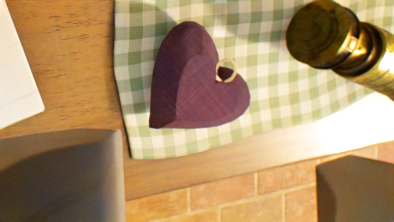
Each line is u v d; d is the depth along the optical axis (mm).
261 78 328
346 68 304
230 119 295
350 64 302
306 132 347
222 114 288
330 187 59
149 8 296
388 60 292
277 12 324
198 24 286
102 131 106
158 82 282
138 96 300
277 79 332
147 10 295
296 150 346
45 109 286
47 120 287
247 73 324
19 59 260
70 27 284
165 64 278
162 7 298
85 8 285
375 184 62
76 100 291
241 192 1429
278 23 325
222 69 294
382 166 77
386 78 299
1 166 66
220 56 316
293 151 346
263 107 331
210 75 280
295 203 1496
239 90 290
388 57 291
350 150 362
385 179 66
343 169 71
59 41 283
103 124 298
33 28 277
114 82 297
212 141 322
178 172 319
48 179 76
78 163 83
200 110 283
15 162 69
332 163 75
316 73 341
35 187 73
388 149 1584
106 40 292
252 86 327
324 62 285
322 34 287
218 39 313
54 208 77
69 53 286
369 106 362
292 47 311
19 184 69
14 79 260
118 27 289
